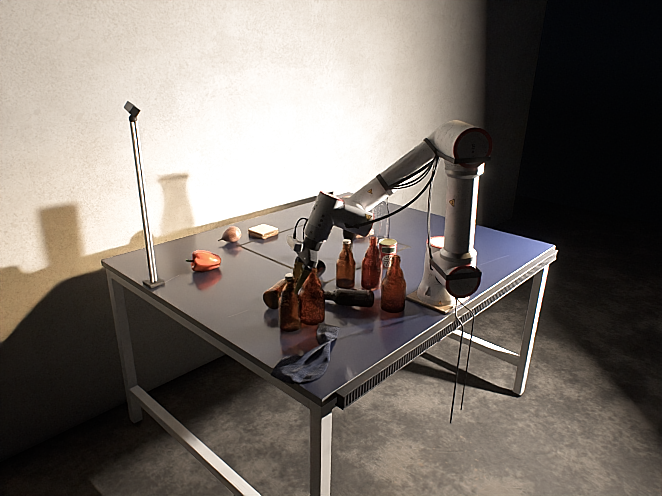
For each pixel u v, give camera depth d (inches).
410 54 136.84
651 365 117.38
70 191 82.70
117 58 82.37
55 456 88.53
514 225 209.69
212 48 94.06
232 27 95.87
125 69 83.75
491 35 164.39
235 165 105.01
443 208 172.54
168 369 106.85
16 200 77.37
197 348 110.99
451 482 84.59
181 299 71.28
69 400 92.57
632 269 169.13
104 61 81.06
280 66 106.47
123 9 81.02
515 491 83.14
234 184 106.14
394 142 142.38
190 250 88.36
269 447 91.22
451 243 62.32
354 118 127.58
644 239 196.53
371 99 130.30
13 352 83.16
